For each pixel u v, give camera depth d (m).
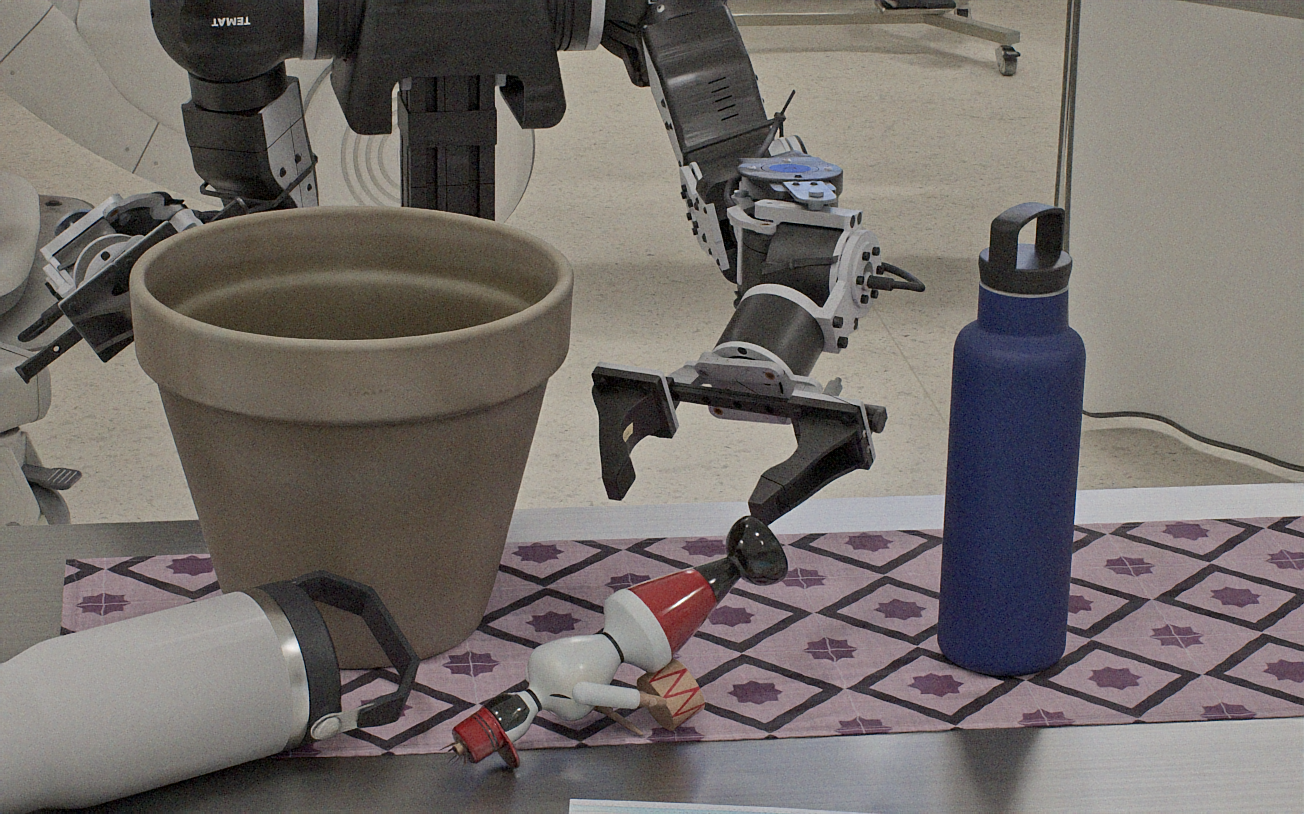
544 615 1.813
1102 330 4.635
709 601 1.657
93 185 5.842
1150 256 4.579
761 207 1.840
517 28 2.118
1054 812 1.592
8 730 1.520
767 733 1.671
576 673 1.618
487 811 1.584
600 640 1.638
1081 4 4.510
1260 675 1.749
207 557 1.887
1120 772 1.635
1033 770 1.636
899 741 1.666
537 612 1.816
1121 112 4.520
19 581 1.851
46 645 1.562
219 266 1.807
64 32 5.025
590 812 1.584
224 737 1.578
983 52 6.932
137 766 1.555
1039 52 6.940
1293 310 4.442
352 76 2.116
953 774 1.631
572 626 1.797
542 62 2.130
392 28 2.101
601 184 5.896
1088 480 4.488
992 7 7.356
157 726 1.553
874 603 1.835
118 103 5.070
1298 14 4.319
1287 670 1.755
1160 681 1.739
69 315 1.910
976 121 6.370
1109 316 4.627
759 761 1.642
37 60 5.029
